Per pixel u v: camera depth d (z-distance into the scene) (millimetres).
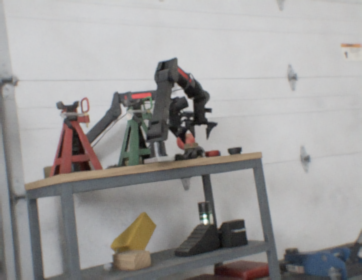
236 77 3144
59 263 2414
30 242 2361
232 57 3151
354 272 2516
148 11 2881
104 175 1939
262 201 2327
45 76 2512
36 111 2463
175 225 2765
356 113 3662
